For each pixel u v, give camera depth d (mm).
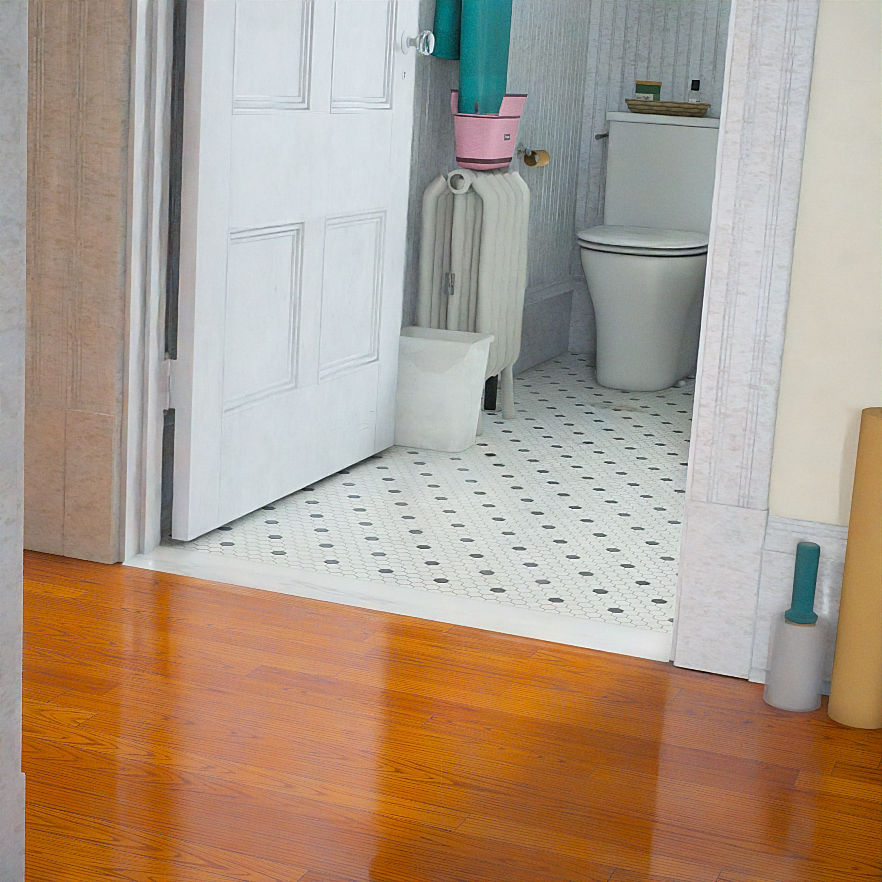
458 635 2764
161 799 2095
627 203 5273
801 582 2506
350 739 2315
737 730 2432
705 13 5284
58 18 2877
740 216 2527
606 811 2138
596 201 5510
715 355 2573
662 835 2080
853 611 2446
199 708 2391
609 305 4929
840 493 2563
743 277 2541
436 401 4040
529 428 4387
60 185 2932
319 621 2794
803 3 2437
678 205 5218
